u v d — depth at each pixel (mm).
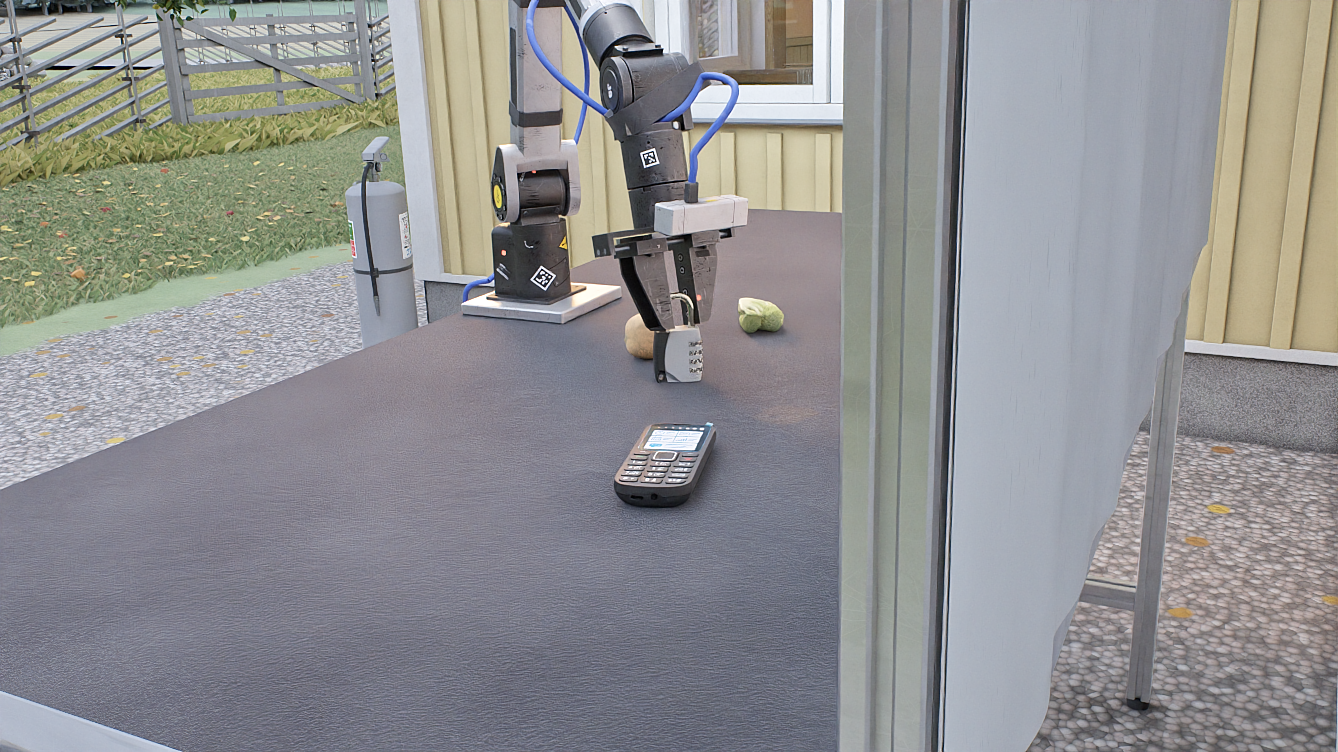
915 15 324
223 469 943
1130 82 679
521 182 1361
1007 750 526
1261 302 3017
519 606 707
